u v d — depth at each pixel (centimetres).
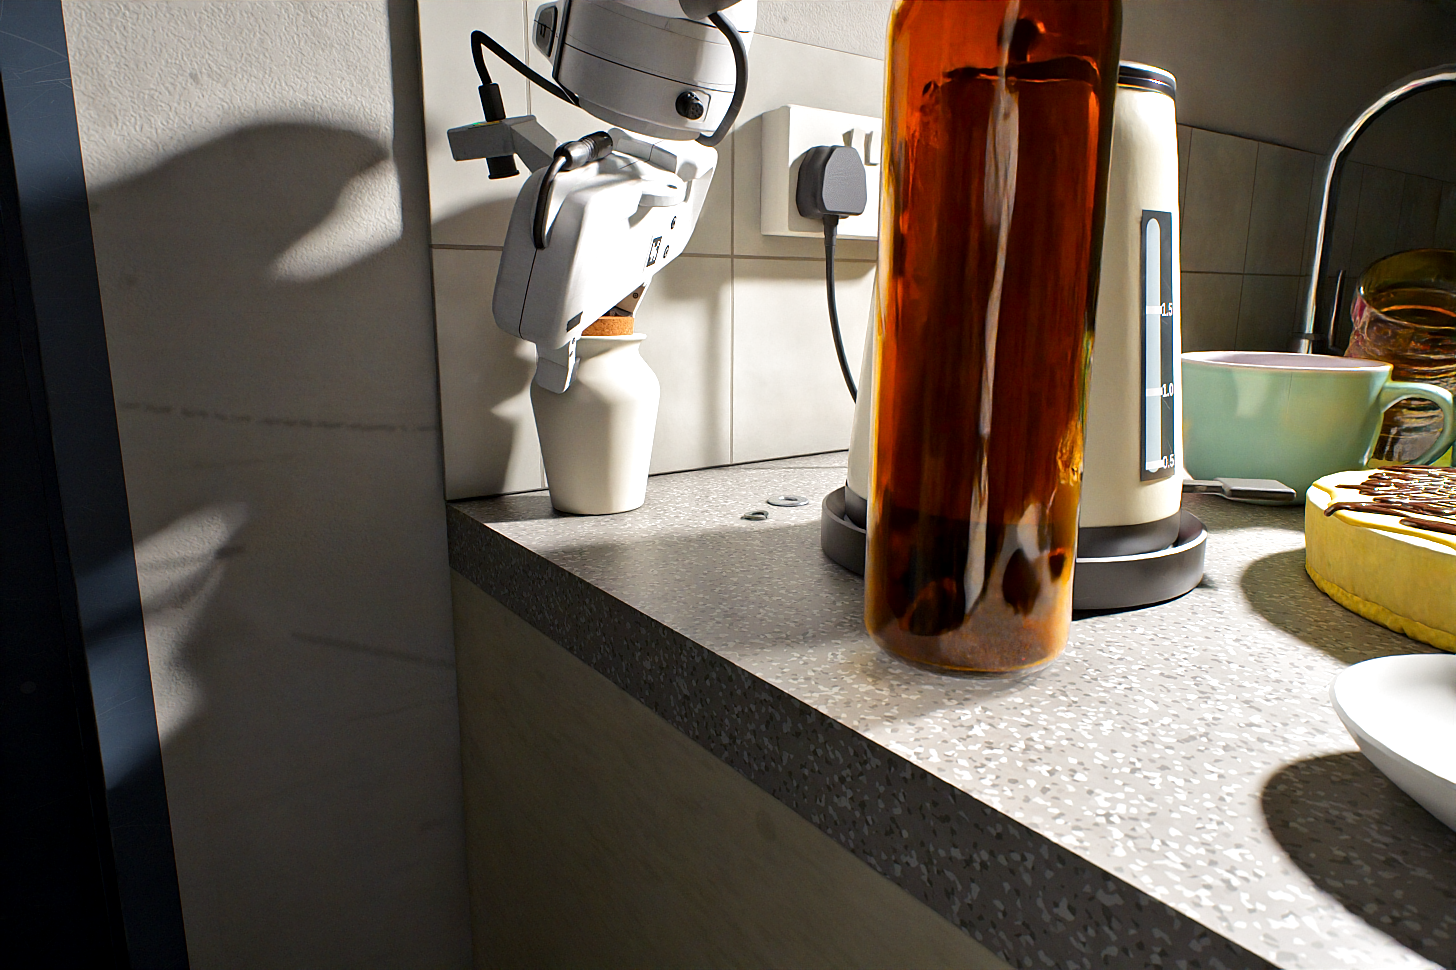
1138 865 20.6
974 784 23.9
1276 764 25.1
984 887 23.4
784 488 59.9
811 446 71.8
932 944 25.2
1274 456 52.6
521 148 46.7
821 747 28.2
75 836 65.1
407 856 58.1
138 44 43.1
